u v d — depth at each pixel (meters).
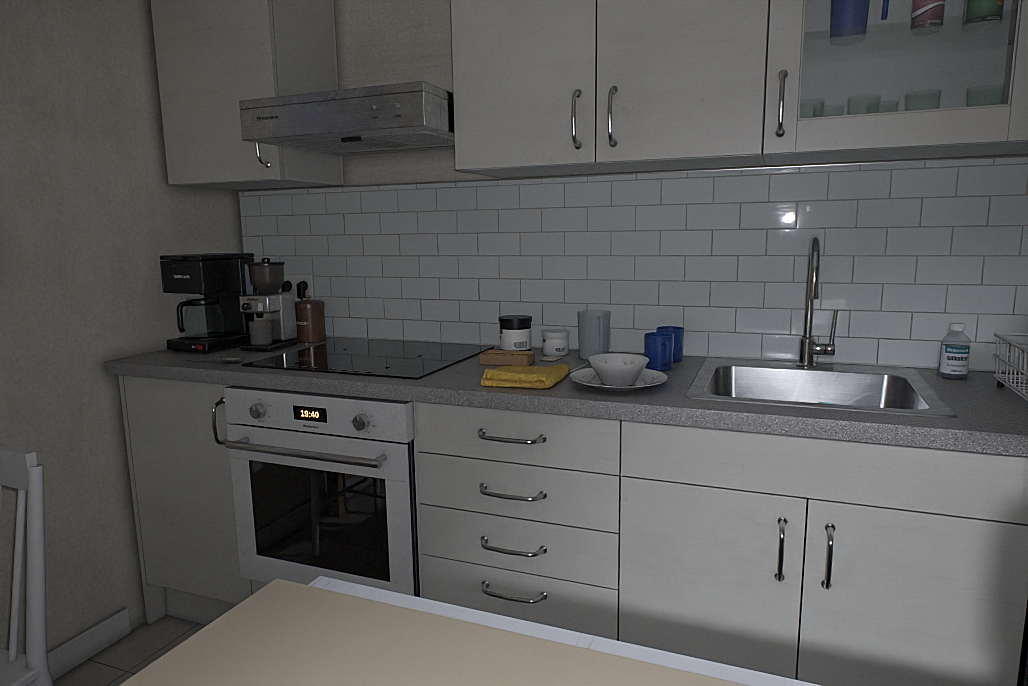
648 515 1.557
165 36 2.172
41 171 1.897
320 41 2.242
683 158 1.668
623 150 1.699
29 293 1.883
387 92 1.749
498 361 1.931
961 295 1.757
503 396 1.600
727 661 1.544
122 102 2.117
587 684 0.712
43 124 1.896
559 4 1.699
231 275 2.269
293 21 2.117
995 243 1.712
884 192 1.784
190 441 2.062
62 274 1.967
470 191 2.217
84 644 2.072
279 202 2.506
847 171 1.807
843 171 1.811
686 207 1.975
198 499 2.090
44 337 1.928
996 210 1.700
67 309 1.986
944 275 1.764
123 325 2.158
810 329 1.828
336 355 2.098
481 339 2.290
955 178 1.721
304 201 2.464
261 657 0.765
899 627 1.395
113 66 2.083
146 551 2.219
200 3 2.101
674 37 1.612
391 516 1.776
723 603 1.525
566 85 1.725
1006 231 1.699
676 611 1.570
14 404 1.861
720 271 1.969
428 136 1.937
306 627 0.822
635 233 2.041
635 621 1.612
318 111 1.835
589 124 1.720
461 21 1.800
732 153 1.607
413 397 1.693
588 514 1.612
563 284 2.151
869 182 1.793
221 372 1.917
